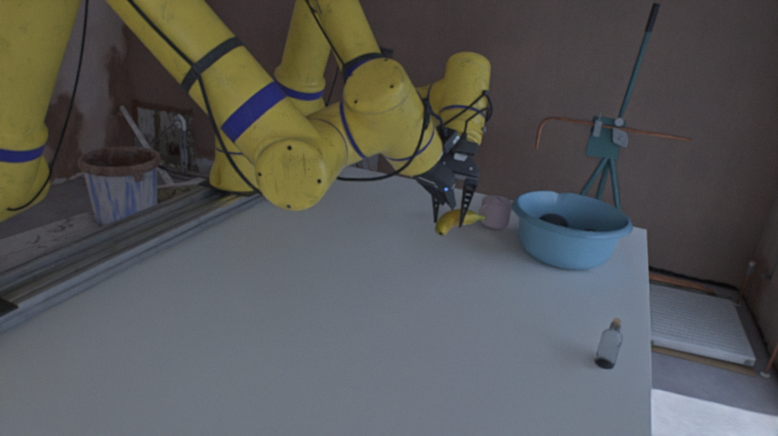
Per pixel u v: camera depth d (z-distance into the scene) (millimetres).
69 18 872
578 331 1155
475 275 1356
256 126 702
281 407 874
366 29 1198
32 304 1026
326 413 870
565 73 3146
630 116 3097
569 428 881
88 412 818
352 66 1177
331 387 930
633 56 2984
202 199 1626
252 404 874
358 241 1483
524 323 1169
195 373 930
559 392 964
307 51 1547
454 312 1188
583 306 1256
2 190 957
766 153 2899
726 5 2732
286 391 910
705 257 3208
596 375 1018
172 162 4458
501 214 1608
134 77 4284
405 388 943
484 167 3517
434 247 1488
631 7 2902
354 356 1015
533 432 867
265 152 706
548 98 3229
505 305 1233
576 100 3175
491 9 3169
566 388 976
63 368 904
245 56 706
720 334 2607
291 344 1032
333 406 887
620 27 2957
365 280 1287
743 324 2842
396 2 3353
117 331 1017
